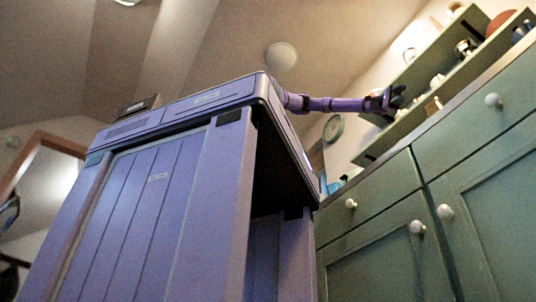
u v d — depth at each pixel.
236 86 0.859
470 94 0.777
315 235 1.203
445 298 0.642
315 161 2.545
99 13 2.355
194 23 2.126
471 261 0.621
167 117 0.913
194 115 0.858
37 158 3.326
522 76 0.649
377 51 2.118
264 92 0.810
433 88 1.293
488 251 0.602
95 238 0.725
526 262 0.522
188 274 0.516
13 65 2.253
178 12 2.194
